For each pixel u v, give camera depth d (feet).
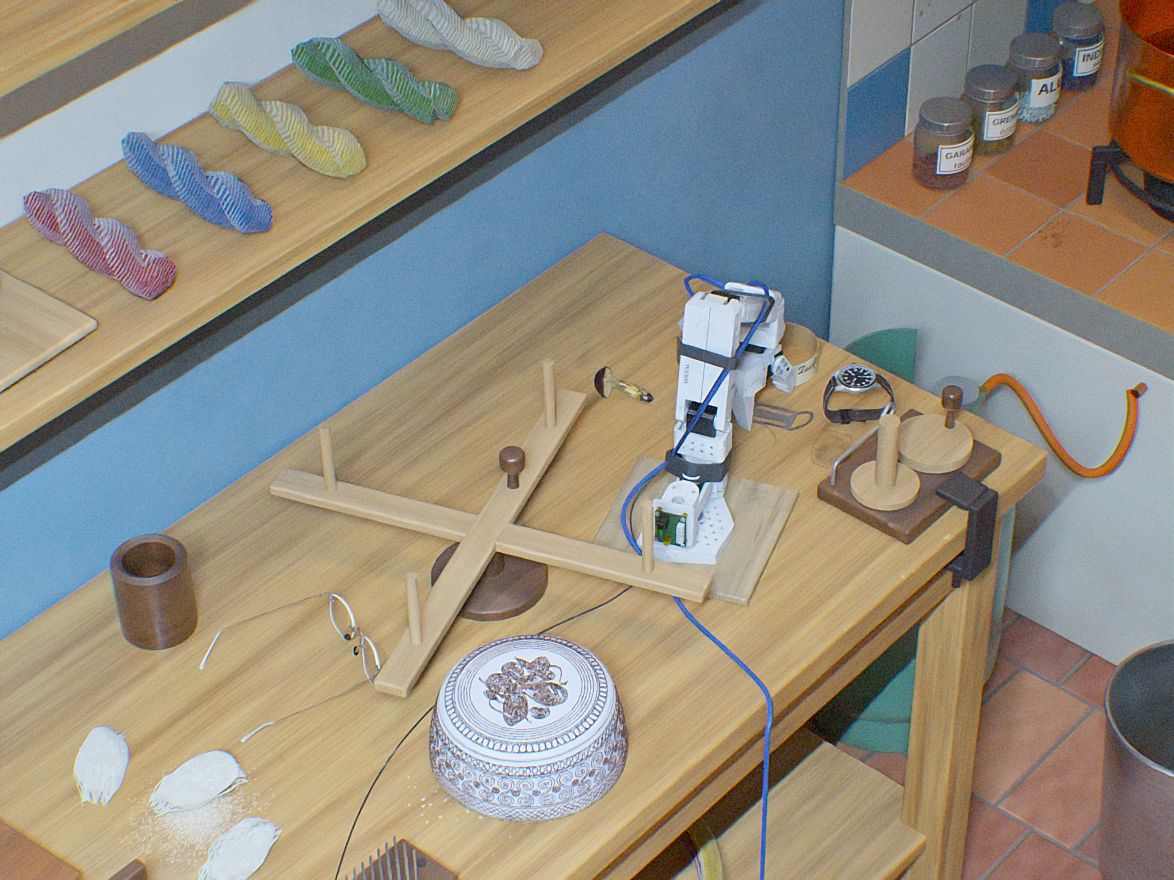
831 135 11.459
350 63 8.256
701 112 10.576
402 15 8.518
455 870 7.865
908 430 9.229
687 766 8.176
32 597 8.705
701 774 8.256
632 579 8.491
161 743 8.278
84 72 7.862
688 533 8.723
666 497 8.729
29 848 7.864
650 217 10.619
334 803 8.076
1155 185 11.350
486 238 9.810
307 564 8.904
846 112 11.374
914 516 8.951
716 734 8.276
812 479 9.204
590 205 10.249
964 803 10.457
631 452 9.328
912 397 9.543
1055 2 12.445
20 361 7.246
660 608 8.717
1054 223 11.364
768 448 9.335
